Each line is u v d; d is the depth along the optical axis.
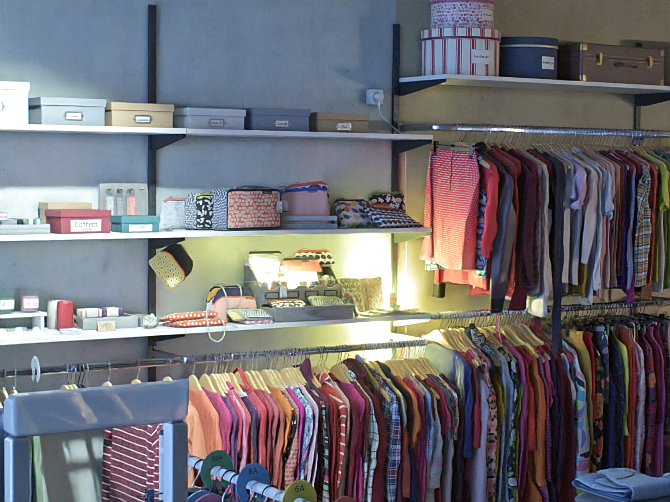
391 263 6.347
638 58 6.671
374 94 6.209
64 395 2.022
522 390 6.104
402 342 6.053
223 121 5.567
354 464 5.654
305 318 5.766
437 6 6.179
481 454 6.019
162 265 5.569
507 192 6.021
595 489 4.079
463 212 6.109
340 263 6.208
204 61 5.793
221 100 5.845
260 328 5.643
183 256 5.631
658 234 6.603
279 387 5.631
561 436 6.241
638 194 6.441
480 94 6.583
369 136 5.880
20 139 5.384
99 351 5.607
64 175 5.488
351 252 6.237
